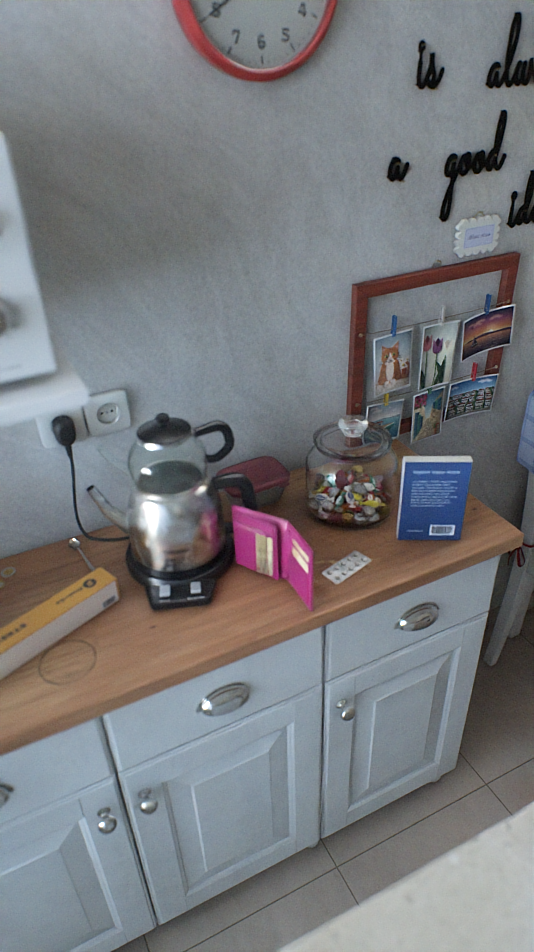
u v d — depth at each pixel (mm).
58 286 1077
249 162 1116
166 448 1061
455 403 1591
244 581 1185
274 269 1234
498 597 2172
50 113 955
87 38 931
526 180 1392
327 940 679
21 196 991
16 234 691
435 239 1362
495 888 714
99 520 1334
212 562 1175
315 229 1231
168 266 1142
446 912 697
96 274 1095
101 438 1246
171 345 1217
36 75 926
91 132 990
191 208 1111
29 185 988
